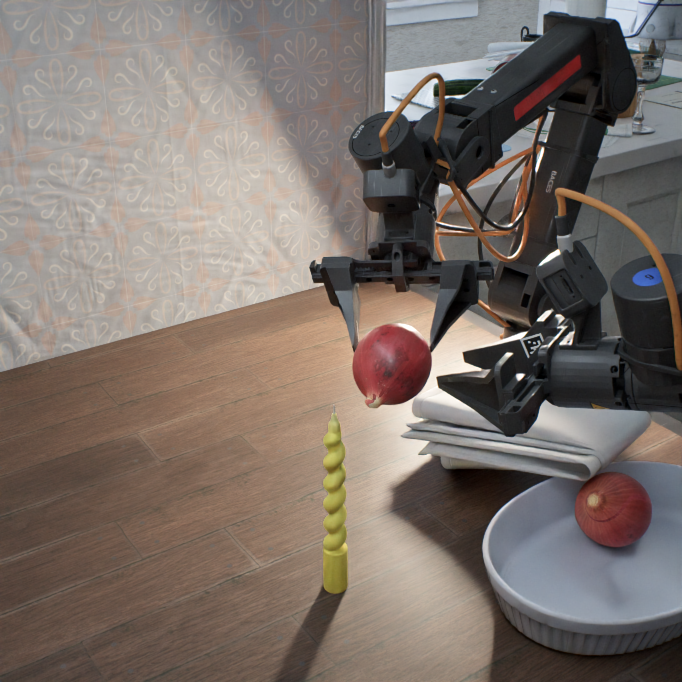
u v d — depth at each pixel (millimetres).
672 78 2479
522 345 804
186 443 1083
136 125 1217
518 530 895
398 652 793
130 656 789
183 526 946
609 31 1021
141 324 1331
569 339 740
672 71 2577
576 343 726
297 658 787
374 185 830
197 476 1024
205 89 1252
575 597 841
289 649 796
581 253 721
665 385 680
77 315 1270
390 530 940
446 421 1020
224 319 1378
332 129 1389
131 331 1326
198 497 990
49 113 1148
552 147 1104
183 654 791
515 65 1007
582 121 1085
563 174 1097
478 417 986
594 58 1047
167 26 1190
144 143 1232
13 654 790
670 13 3168
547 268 705
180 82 1229
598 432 925
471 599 850
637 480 949
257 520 955
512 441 952
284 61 1303
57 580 874
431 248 897
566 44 1014
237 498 988
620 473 888
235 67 1265
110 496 991
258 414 1139
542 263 713
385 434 1098
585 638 765
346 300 871
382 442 1083
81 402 1166
